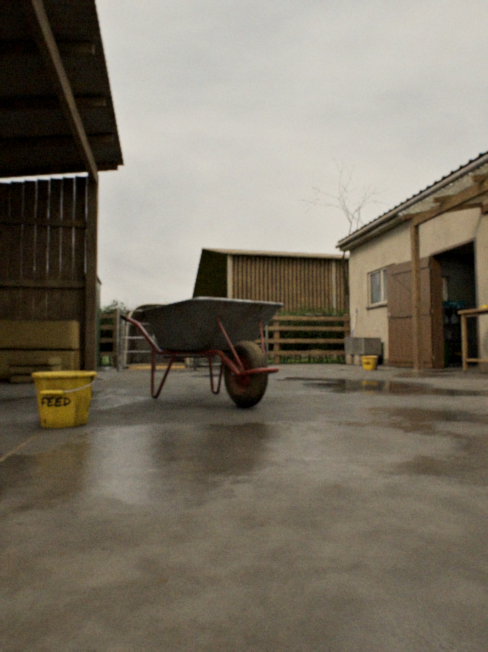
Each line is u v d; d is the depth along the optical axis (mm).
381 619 495
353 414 2100
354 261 10497
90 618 499
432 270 7541
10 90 3881
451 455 1269
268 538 711
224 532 735
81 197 5534
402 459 1225
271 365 9555
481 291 6371
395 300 8243
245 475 1073
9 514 821
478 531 735
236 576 591
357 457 1250
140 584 572
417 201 7456
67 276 5443
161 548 676
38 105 4011
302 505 862
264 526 760
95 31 3343
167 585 569
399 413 2127
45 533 734
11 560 639
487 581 575
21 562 633
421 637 464
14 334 4783
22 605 526
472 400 2663
